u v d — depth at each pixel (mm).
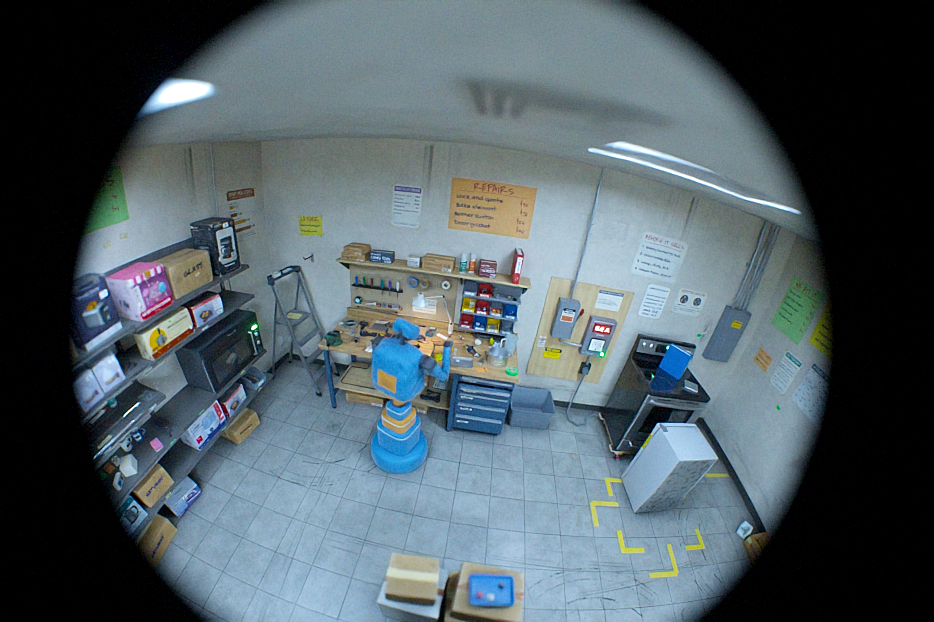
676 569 1968
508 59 450
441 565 2073
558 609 1783
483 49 419
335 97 861
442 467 2916
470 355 3087
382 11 297
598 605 1787
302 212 3061
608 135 959
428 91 769
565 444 3295
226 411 2489
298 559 1933
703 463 2120
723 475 2855
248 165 2642
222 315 2282
